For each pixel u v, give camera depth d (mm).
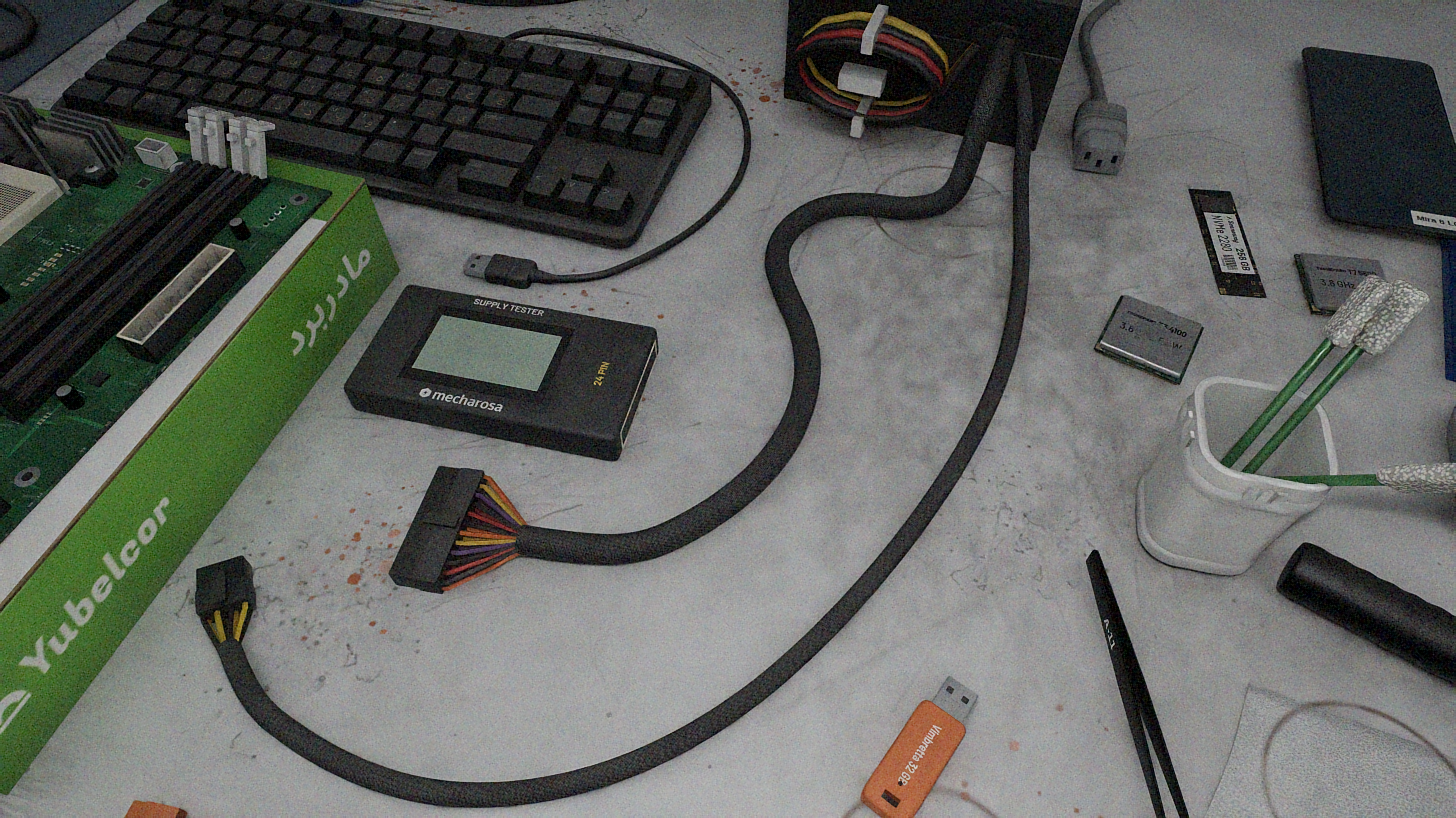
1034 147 519
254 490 384
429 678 335
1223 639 344
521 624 348
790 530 372
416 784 305
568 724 325
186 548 364
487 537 361
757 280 459
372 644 343
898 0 482
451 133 499
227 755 318
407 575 350
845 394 415
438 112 510
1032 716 326
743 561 364
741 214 489
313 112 512
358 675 336
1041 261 467
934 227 483
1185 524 335
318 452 396
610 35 595
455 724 325
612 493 383
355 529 373
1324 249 472
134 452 331
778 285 442
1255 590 356
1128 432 402
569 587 357
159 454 339
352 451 396
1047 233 480
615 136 501
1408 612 324
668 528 359
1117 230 481
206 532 372
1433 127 517
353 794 311
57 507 312
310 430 403
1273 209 491
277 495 383
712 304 449
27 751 314
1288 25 601
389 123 505
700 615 350
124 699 331
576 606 352
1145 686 323
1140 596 354
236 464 380
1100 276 460
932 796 310
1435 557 364
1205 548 342
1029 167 463
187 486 356
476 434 402
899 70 512
